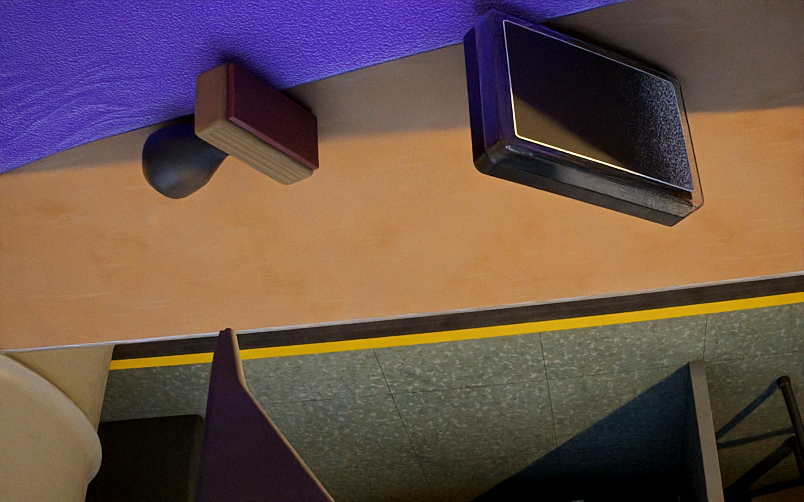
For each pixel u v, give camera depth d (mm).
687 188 366
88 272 508
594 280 504
